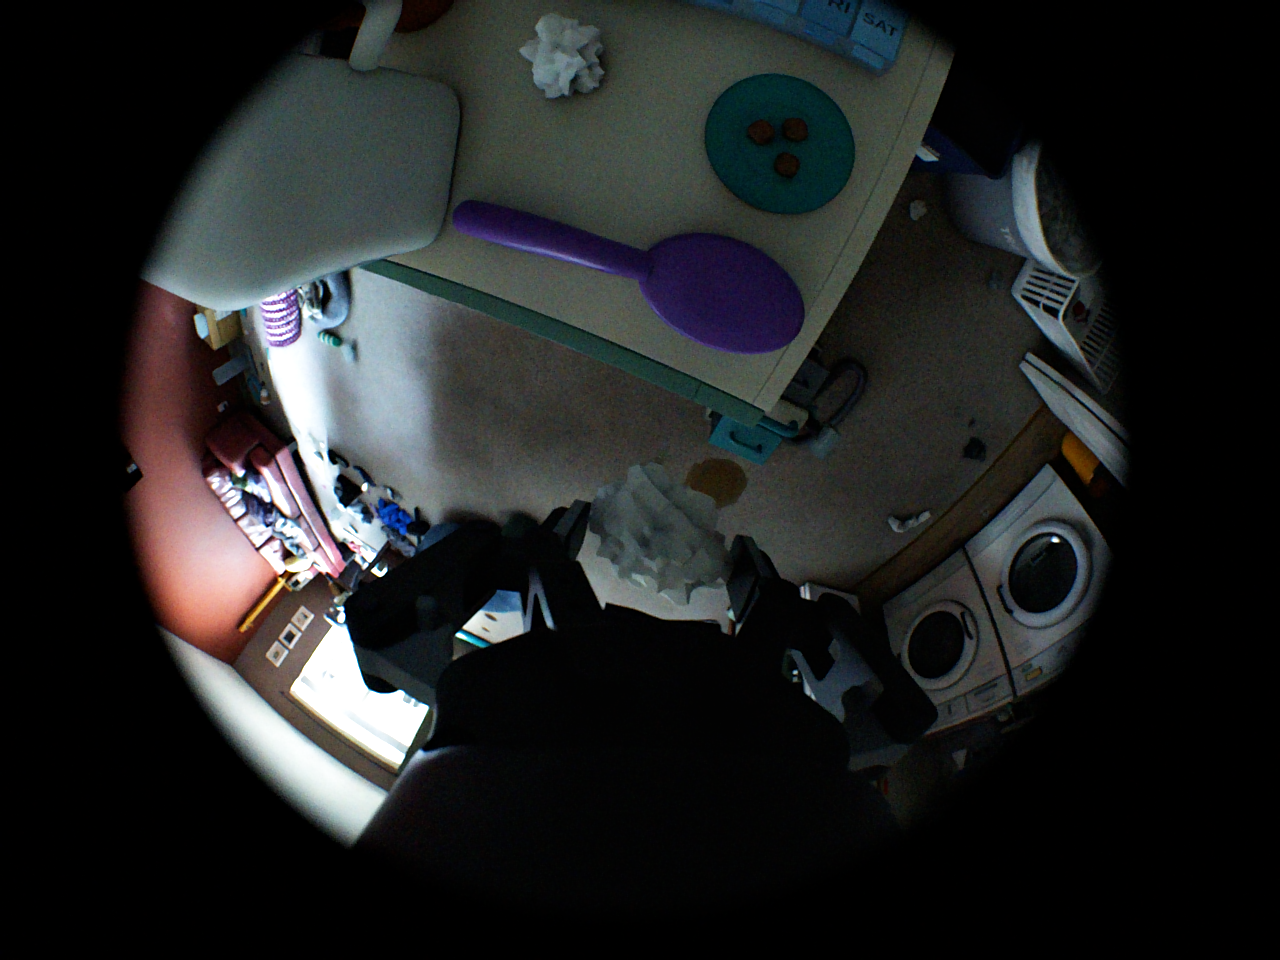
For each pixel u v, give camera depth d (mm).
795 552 1473
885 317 850
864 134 131
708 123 150
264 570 2746
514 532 1669
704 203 185
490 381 1347
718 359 240
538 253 193
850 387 1002
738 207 181
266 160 72
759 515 1395
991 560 980
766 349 196
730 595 127
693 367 248
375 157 130
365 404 1662
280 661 2487
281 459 2084
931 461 1045
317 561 2871
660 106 155
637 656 65
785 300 177
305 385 1766
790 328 185
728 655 58
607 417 1305
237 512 2047
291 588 3279
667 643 70
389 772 2186
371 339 1387
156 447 1196
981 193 429
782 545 1466
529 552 95
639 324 240
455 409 1485
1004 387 799
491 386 1359
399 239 189
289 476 2223
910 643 1190
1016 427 845
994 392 824
